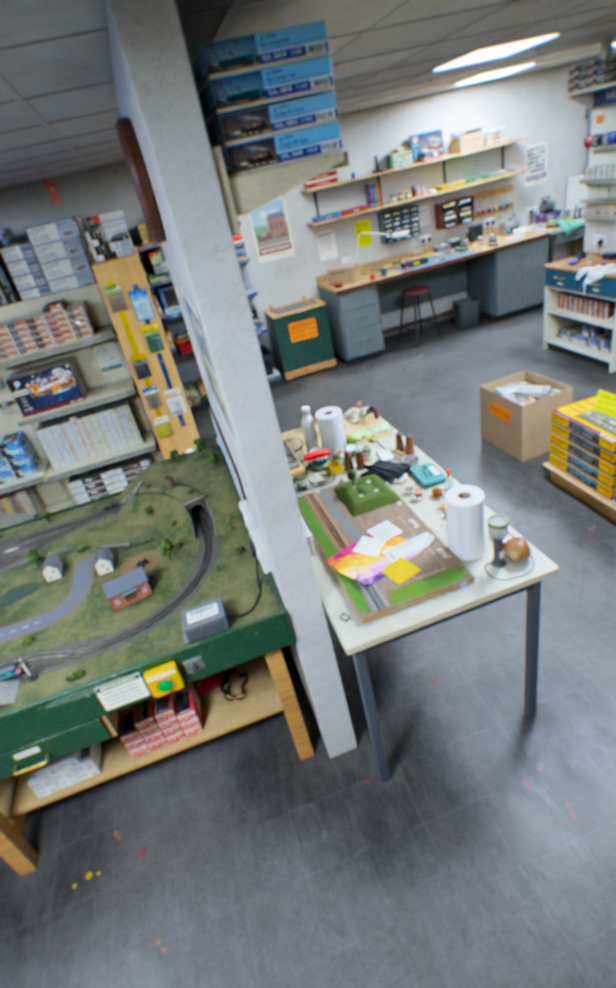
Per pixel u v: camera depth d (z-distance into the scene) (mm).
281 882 1817
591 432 2942
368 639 1623
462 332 6258
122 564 2151
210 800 2108
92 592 2033
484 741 2090
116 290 3272
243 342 1310
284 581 1680
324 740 2150
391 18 1754
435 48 2612
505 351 5489
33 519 2612
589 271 4447
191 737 2142
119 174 5148
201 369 2268
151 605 1899
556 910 1608
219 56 1087
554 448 3311
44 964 1752
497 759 2021
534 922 1595
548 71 5833
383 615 1687
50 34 1154
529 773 1956
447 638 2548
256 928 1720
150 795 2175
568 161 6342
